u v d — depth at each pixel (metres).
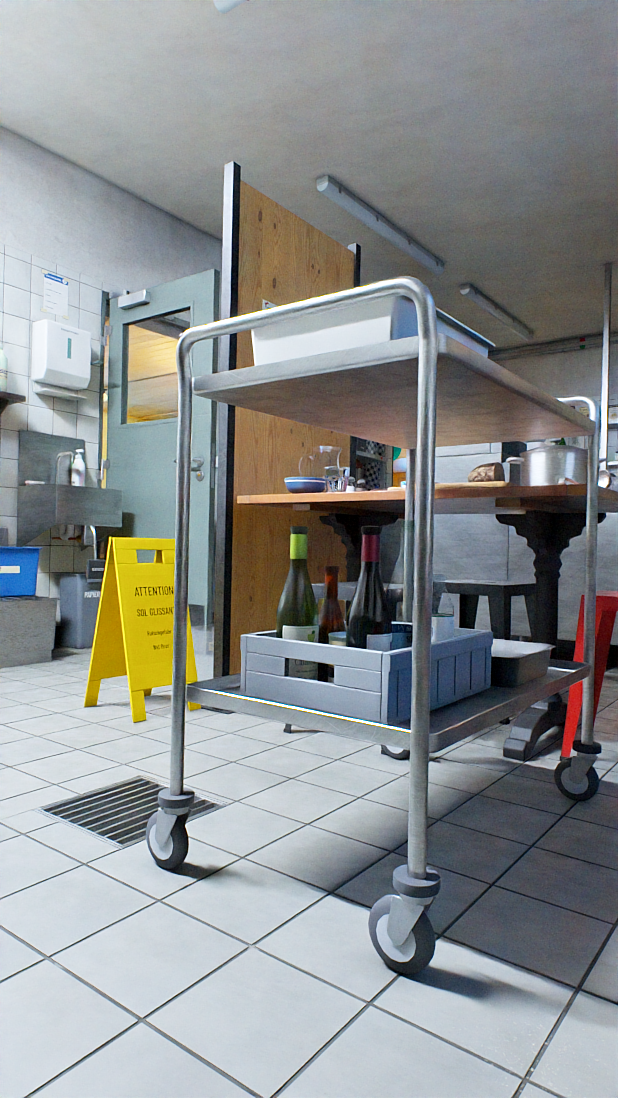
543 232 4.597
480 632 1.328
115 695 2.602
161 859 1.222
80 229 3.926
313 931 1.038
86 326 3.964
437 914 1.094
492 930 1.052
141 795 1.586
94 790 1.606
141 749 1.931
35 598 3.400
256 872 1.220
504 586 2.357
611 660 3.715
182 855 1.201
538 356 7.062
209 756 1.881
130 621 2.276
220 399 1.277
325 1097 0.726
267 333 1.195
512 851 1.329
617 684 3.040
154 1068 0.760
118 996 0.880
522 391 1.188
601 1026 0.844
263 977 0.925
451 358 0.972
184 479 1.209
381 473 5.966
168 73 3.121
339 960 0.967
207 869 1.228
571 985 0.924
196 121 3.472
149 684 2.280
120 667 2.469
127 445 3.947
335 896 1.143
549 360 6.994
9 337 3.595
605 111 3.322
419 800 0.923
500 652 1.649
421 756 0.923
